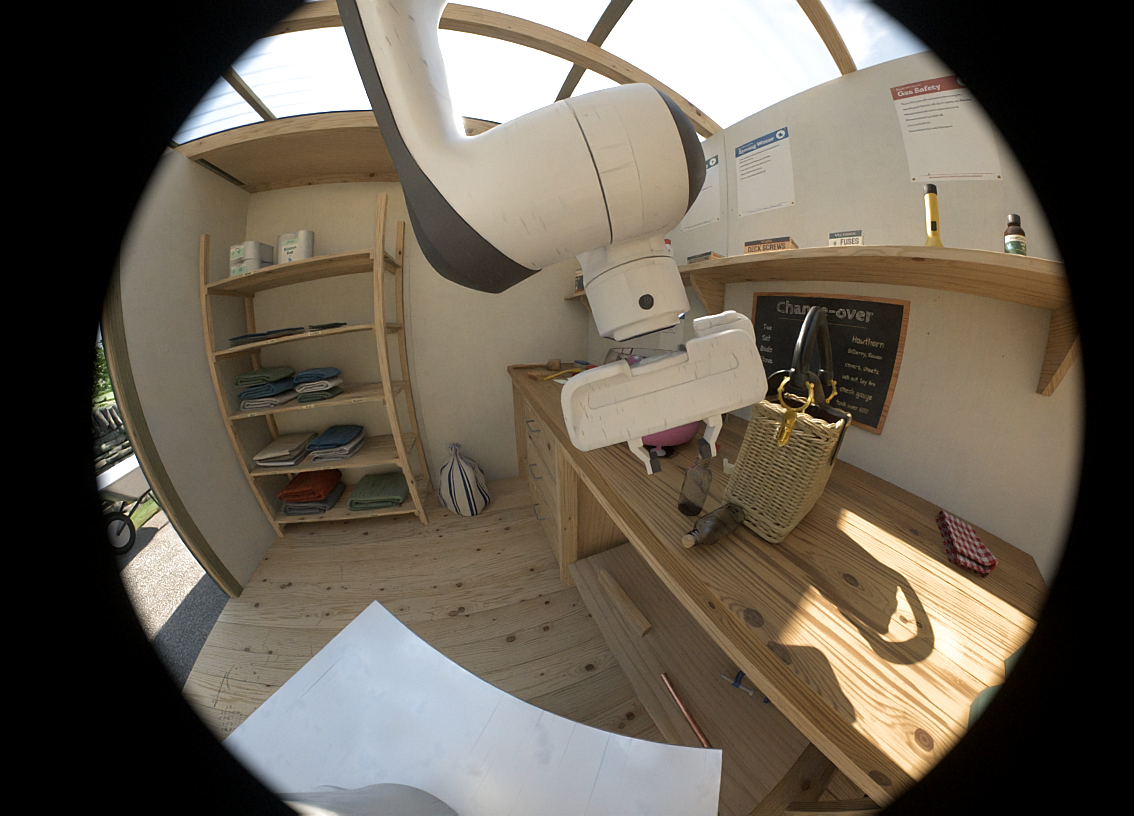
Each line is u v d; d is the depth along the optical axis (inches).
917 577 5.32
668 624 27.30
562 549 36.50
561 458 30.96
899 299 11.47
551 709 19.79
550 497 38.46
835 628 5.22
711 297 28.84
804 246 18.51
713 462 19.01
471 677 6.05
